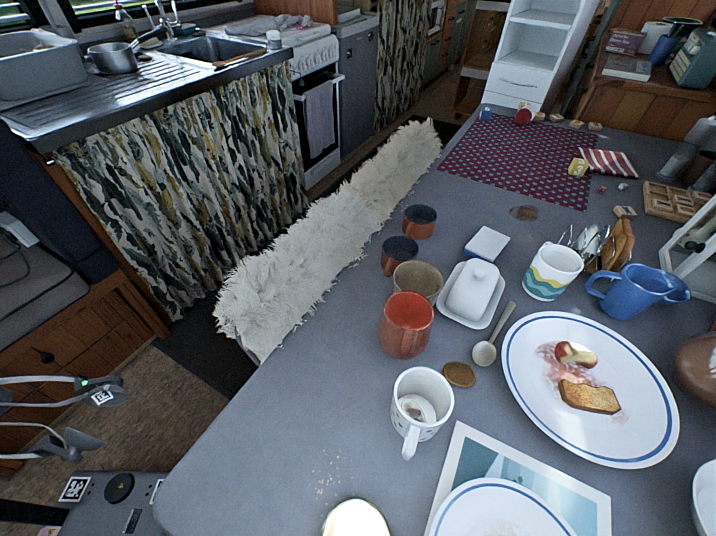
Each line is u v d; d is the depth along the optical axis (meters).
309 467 0.455
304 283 0.635
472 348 0.585
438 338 0.599
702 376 0.483
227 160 1.374
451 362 0.566
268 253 0.640
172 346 1.399
